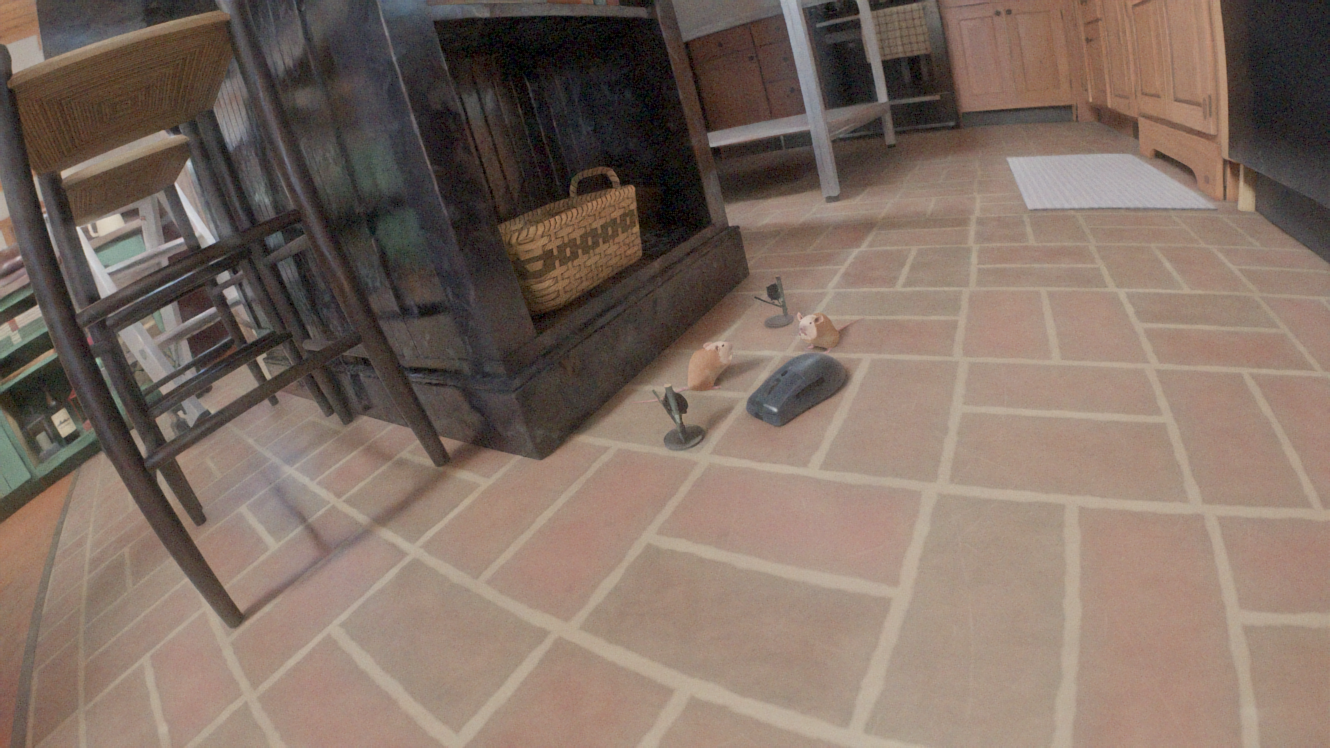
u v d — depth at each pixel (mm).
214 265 671
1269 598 191
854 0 2507
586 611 390
